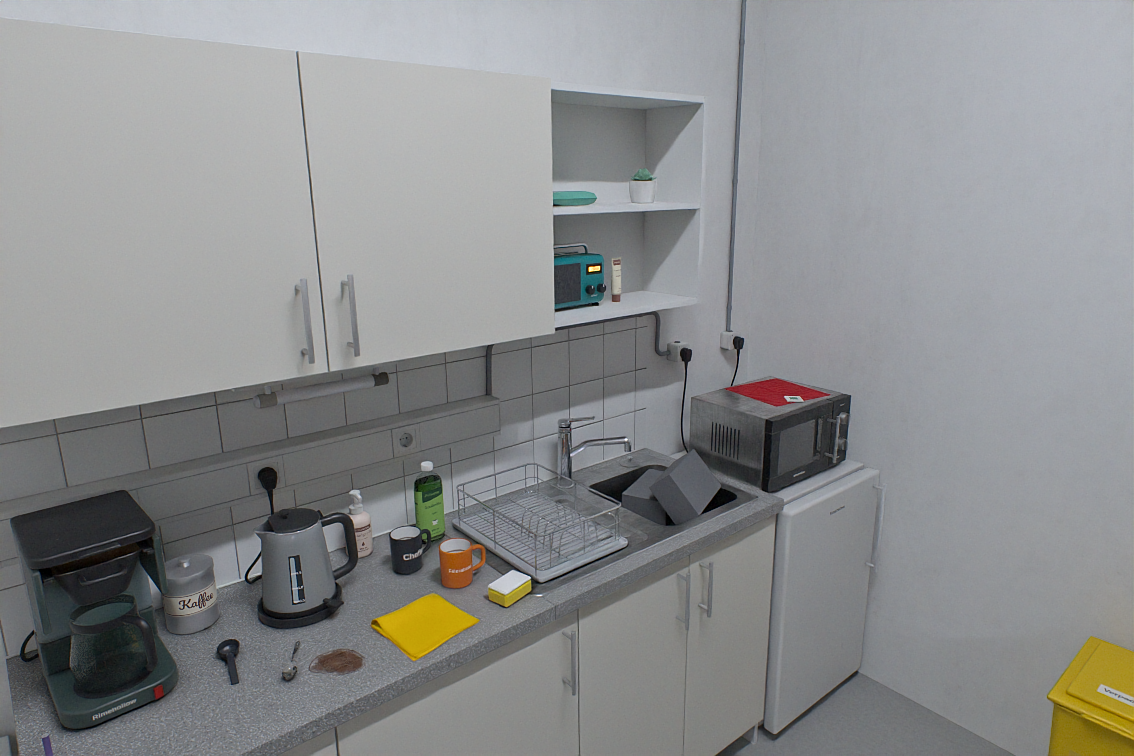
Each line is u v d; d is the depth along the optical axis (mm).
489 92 1632
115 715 1336
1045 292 2124
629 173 2363
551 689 1751
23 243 1158
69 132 1168
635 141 2354
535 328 1841
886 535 2641
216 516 1732
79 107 1170
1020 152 2113
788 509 2279
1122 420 2035
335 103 1422
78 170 1185
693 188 2262
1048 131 2053
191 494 1620
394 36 1795
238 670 1468
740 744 2471
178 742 1283
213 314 1353
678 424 2776
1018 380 2218
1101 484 2100
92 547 1269
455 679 1553
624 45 2260
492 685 1625
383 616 1604
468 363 2104
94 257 1220
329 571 1663
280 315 1431
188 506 1621
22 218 1151
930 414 2442
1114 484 2076
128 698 1345
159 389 1319
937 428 2432
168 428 1629
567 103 2149
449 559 1726
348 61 1423
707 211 2652
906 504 2561
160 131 1246
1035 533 2257
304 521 1611
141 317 1280
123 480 1556
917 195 2353
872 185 2460
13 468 1464
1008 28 2086
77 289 1214
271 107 1350
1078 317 2073
